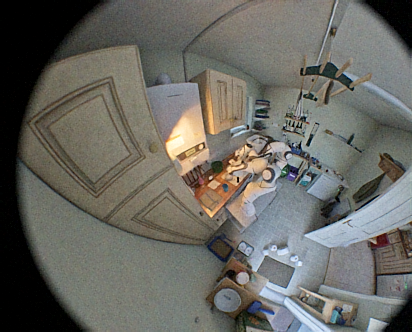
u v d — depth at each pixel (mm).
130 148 164
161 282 126
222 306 131
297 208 1656
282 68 545
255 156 830
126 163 167
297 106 707
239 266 481
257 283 355
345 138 922
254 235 1352
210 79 422
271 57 385
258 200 1114
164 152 277
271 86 1401
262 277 390
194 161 739
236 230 1442
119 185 153
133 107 115
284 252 910
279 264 889
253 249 1158
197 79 452
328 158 1469
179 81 441
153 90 231
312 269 635
